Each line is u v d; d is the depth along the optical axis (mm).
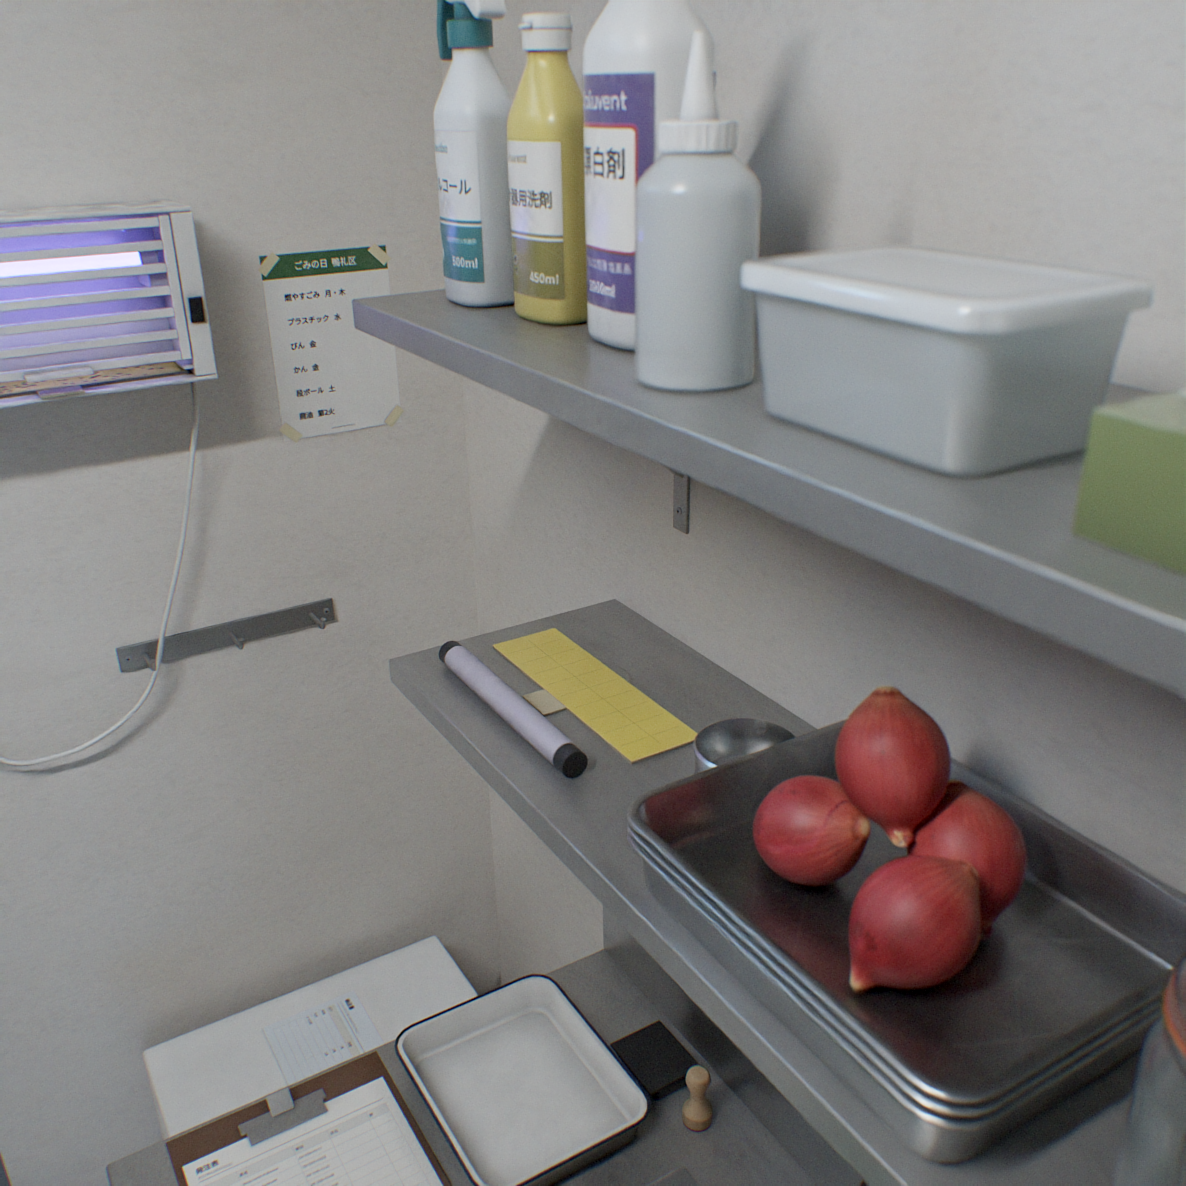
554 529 1309
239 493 1336
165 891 1466
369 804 1584
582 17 1029
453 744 993
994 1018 641
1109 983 664
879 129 762
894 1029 634
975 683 802
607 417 644
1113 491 416
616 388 661
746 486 547
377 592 1476
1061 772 754
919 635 839
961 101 702
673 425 590
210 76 1170
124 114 1142
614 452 1154
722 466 560
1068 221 658
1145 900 682
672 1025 1289
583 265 820
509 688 991
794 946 697
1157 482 400
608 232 727
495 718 992
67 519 1247
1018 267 551
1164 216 608
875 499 479
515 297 862
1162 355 627
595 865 802
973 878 653
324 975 1646
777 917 721
